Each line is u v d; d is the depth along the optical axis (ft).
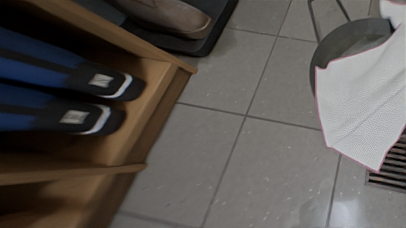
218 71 1.161
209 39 1.160
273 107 1.082
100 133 0.806
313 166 0.971
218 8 1.315
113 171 0.829
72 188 0.780
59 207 0.756
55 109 0.675
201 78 1.143
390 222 0.887
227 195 0.923
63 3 0.611
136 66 0.982
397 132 0.901
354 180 0.949
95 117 0.777
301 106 1.085
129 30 1.203
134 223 0.880
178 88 1.088
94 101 0.913
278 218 0.890
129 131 0.865
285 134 1.028
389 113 0.846
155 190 0.928
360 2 1.363
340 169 0.967
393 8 1.322
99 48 0.998
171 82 1.041
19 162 0.669
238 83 1.133
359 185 0.941
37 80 0.645
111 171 0.822
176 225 0.878
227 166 0.969
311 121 1.054
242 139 1.017
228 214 0.894
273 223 0.883
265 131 1.033
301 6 1.347
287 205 0.909
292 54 1.206
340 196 0.924
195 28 1.125
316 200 0.917
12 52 0.574
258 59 1.192
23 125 0.623
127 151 0.871
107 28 0.725
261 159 0.982
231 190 0.930
